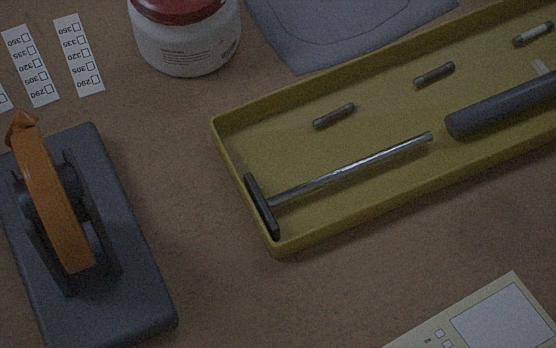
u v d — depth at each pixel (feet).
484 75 2.271
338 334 1.983
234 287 2.040
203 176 2.173
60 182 1.641
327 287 2.033
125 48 2.354
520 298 2.007
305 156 2.179
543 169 2.155
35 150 1.660
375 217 2.110
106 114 2.262
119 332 1.924
